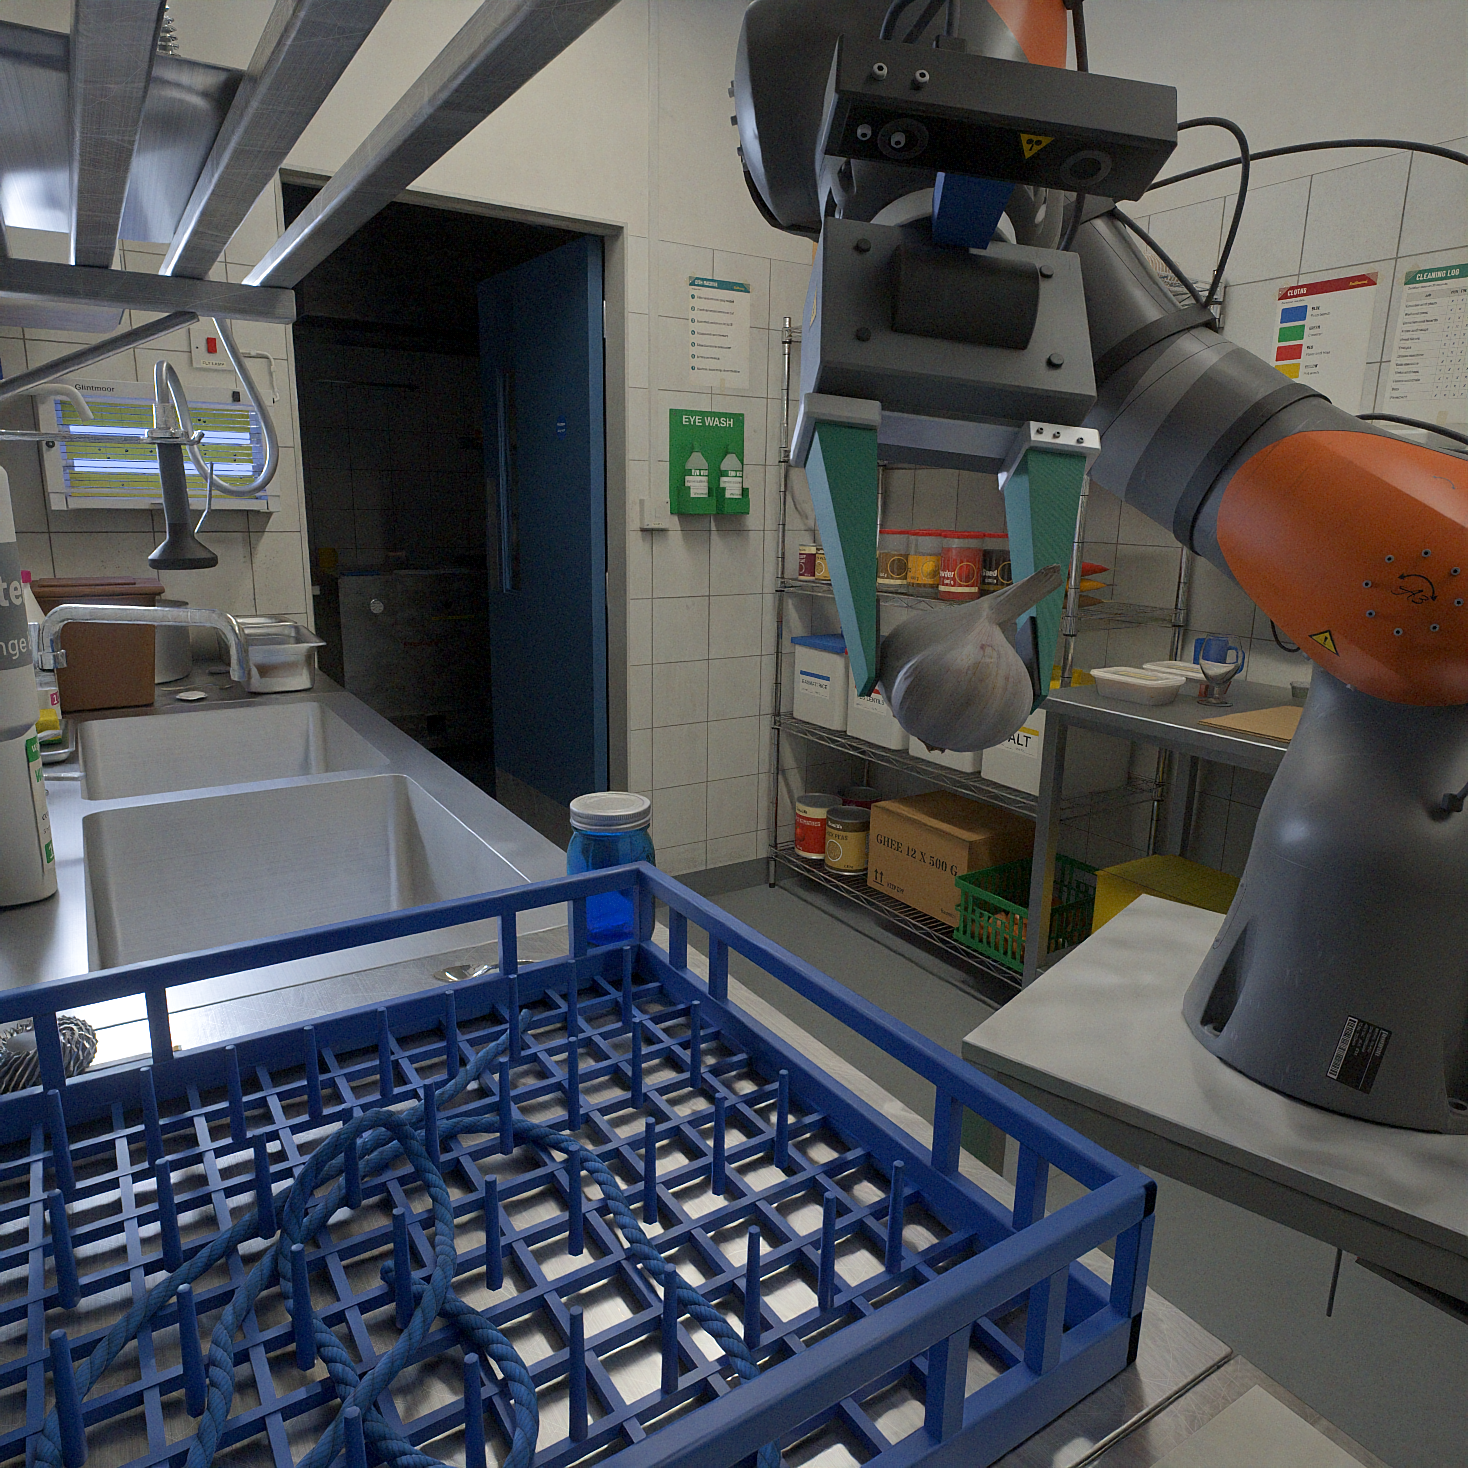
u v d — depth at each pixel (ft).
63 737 5.435
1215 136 7.735
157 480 7.599
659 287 9.463
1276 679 7.775
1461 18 6.347
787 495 10.680
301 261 1.963
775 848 11.314
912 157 1.231
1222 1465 1.453
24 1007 2.067
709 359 9.880
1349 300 7.057
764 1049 2.390
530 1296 1.685
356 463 17.139
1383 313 6.888
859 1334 1.260
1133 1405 1.548
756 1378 1.195
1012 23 1.429
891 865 9.905
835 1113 2.179
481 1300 1.725
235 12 7.323
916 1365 1.568
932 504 10.680
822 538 1.270
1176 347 2.463
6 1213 1.864
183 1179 2.012
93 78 1.094
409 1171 1.988
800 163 1.615
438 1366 1.594
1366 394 7.031
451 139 1.264
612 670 10.338
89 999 2.130
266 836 4.649
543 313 10.375
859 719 9.993
